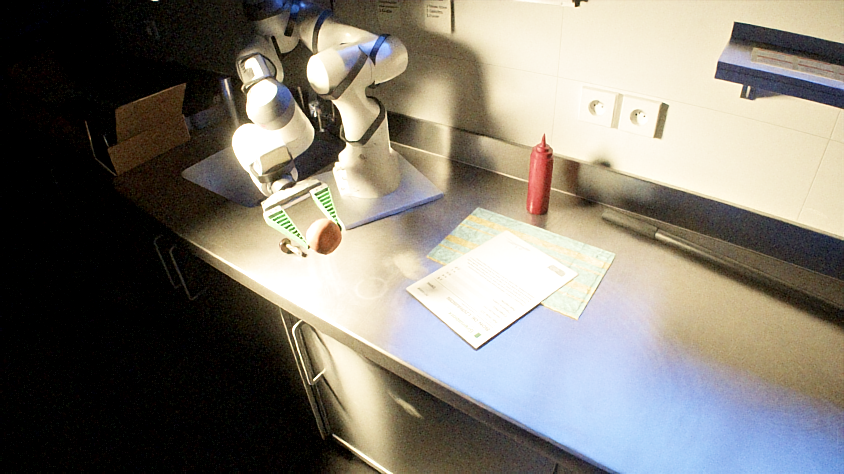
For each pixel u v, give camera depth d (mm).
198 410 1857
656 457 710
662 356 863
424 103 1464
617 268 1060
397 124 1545
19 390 1935
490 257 1104
